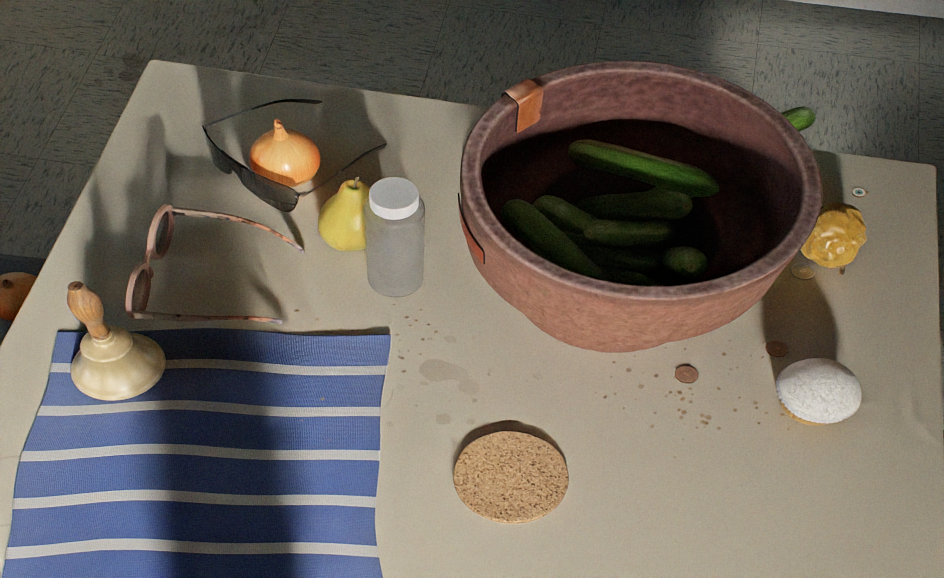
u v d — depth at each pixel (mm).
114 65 2367
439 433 1117
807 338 1194
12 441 1097
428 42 2440
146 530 1051
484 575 1039
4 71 2344
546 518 1071
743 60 2442
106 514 1058
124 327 1172
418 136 1332
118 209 1256
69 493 1069
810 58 2451
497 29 2469
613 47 2451
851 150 2309
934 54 2468
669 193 1111
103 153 1300
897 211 1294
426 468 1095
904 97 2395
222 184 1282
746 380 1163
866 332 1201
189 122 1331
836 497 1095
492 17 2489
